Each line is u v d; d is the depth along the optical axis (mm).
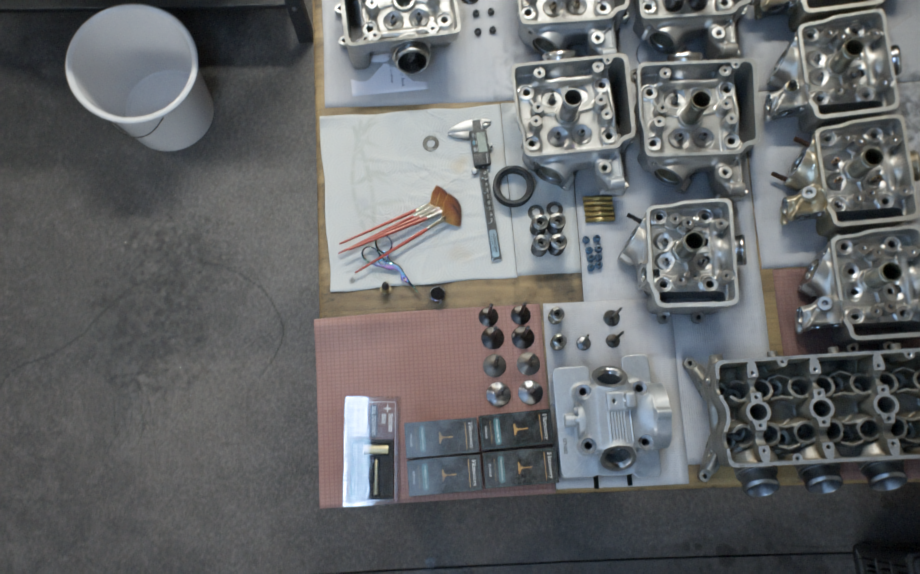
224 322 2179
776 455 1312
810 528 2091
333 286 1420
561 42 1455
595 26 1449
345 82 1492
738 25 1516
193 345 2167
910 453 1305
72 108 2287
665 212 1390
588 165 1432
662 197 1455
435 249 1433
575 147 1406
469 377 1393
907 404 1337
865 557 2036
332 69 1497
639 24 1479
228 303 2189
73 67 2036
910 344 1409
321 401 1384
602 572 2067
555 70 1418
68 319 2178
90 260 2208
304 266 2209
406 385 1390
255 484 2102
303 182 2253
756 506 2099
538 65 1405
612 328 1410
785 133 1478
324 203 1451
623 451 1314
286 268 2207
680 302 1420
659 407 1276
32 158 2260
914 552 1871
